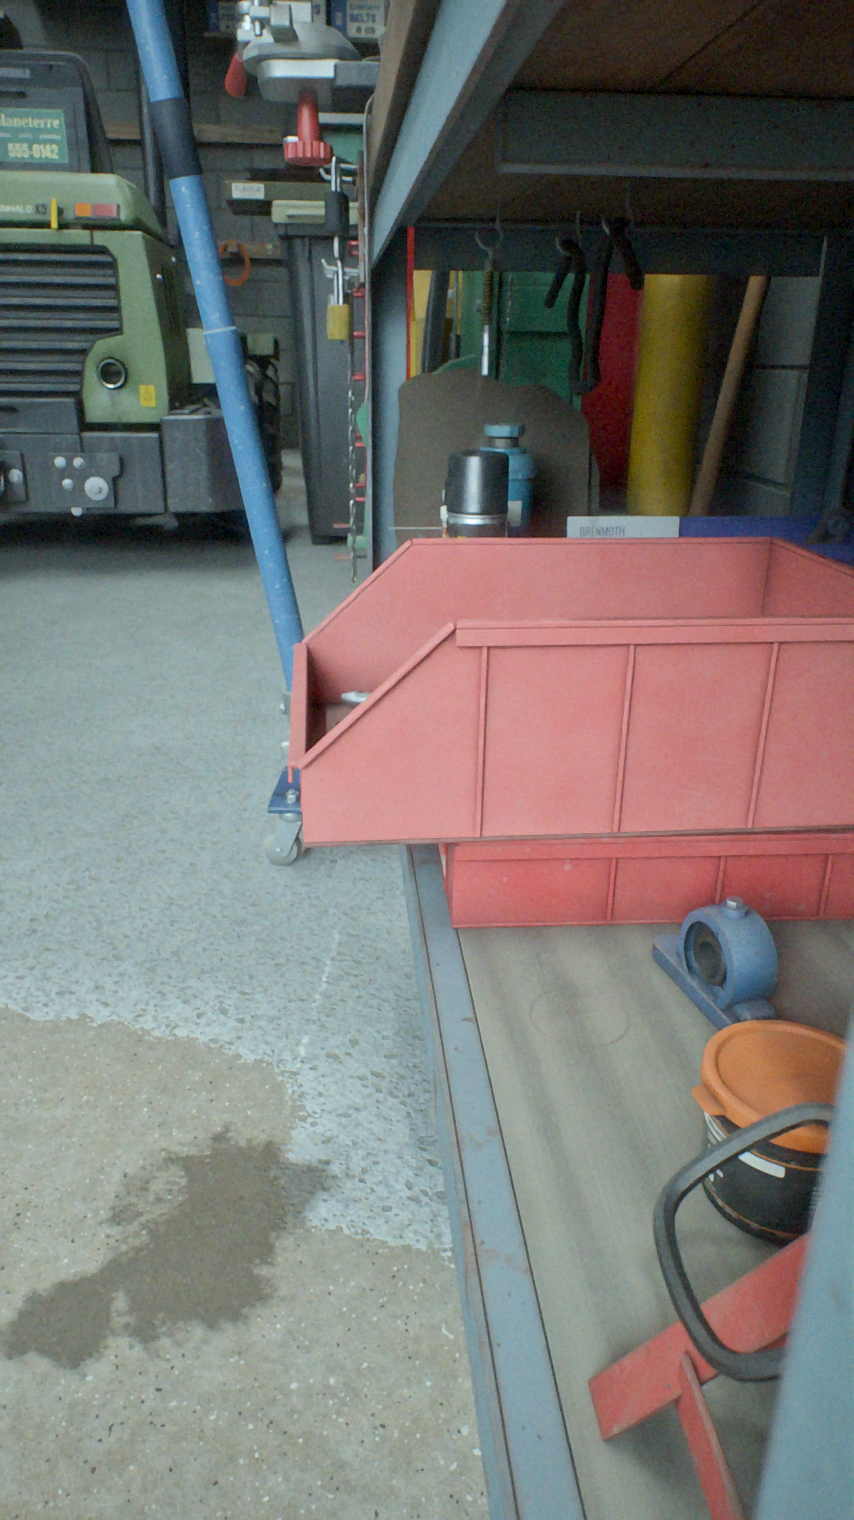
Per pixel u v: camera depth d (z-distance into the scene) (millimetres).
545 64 636
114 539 3580
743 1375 274
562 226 1406
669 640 696
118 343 2776
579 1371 446
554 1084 620
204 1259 764
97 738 1771
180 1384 673
